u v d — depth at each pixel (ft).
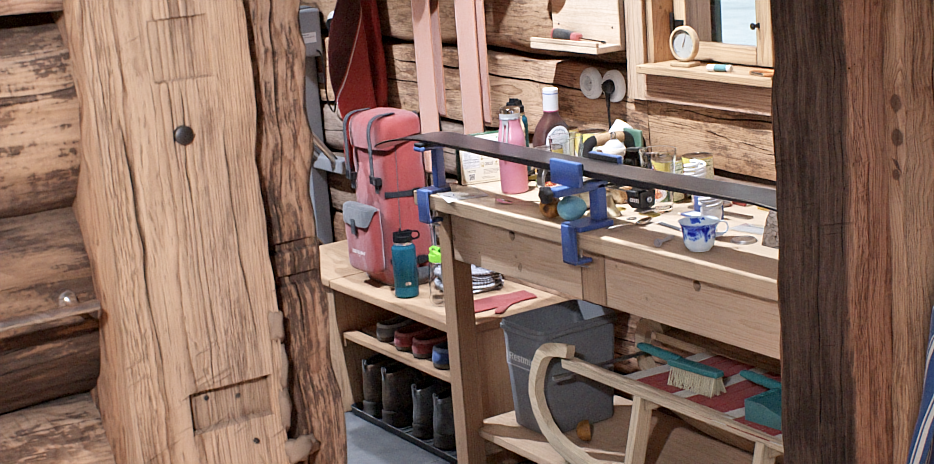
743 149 12.976
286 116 7.010
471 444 14.341
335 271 17.127
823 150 9.158
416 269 15.856
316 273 7.216
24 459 6.797
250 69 6.759
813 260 9.367
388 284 16.368
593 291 12.282
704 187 10.873
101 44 6.400
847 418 9.328
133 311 6.635
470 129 15.134
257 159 6.954
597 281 12.214
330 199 19.337
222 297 6.835
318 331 7.243
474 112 15.022
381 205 16.104
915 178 9.121
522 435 14.103
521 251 13.028
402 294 15.835
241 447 6.994
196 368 6.822
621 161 12.011
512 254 13.149
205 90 6.662
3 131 6.446
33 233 6.705
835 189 9.129
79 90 6.528
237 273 6.855
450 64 16.486
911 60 8.948
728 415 11.783
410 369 16.490
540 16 15.006
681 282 11.360
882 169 9.109
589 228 12.008
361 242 16.216
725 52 13.257
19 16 6.645
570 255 12.067
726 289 10.961
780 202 9.520
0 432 6.833
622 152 13.134
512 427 14.318
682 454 13.386
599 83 14.337
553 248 12.633
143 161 6.564
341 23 17.186
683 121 13.546
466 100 15.100
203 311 6.797
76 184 6.734
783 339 9.696
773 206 10.187
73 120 6.599
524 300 15.467
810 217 9.335
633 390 12.551
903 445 9.422
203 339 6.818
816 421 9.569
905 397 9.343
